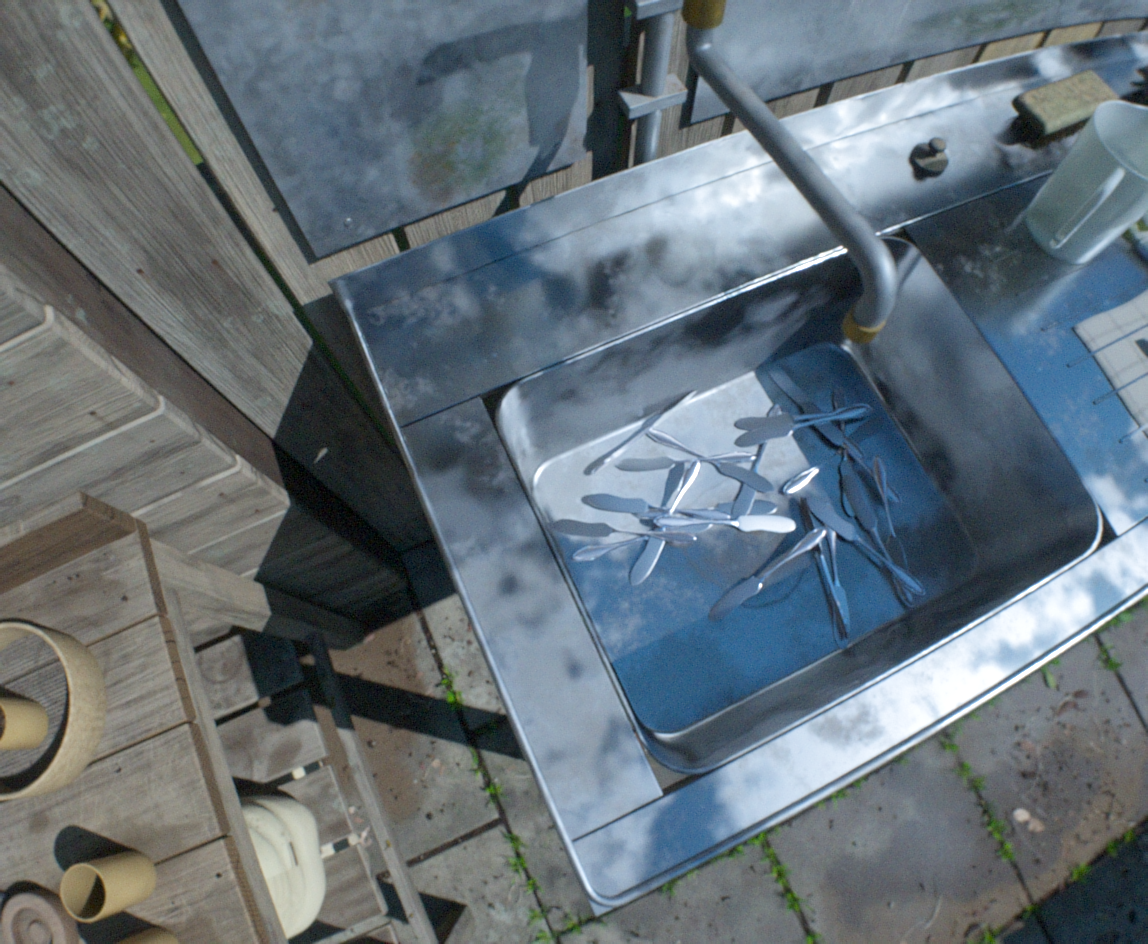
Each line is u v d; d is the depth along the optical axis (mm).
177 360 646
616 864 500
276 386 762
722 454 808
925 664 549
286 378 757
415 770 1331
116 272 519
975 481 741
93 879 529
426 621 1433
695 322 679
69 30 340
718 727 660
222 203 533
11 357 432
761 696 715
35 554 607
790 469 814
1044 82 782
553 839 1291
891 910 1243
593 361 657
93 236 479
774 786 519
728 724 651
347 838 1251
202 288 582
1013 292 673
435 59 476
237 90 427
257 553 927
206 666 1103
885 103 706
